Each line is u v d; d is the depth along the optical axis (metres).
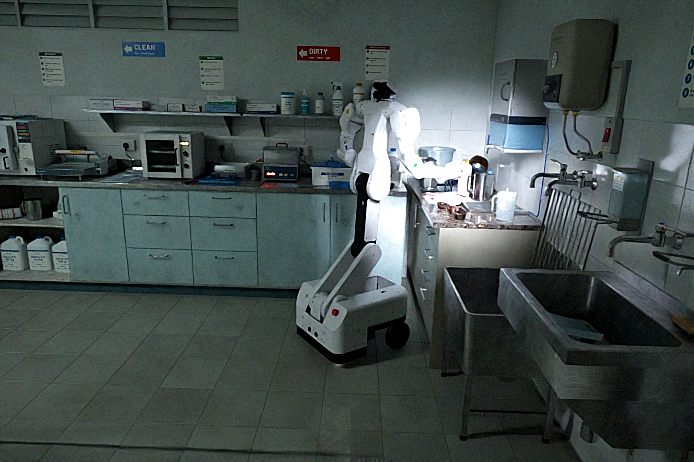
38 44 3.924
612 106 2.042
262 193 3.577
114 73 3.970
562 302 1.964
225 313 3.573
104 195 3.607
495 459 2.198
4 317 3.424
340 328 2.795
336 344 2.823
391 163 3.306
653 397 1.380
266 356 3.006
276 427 2.373
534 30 2.986
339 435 2.327
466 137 4.038
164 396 2.588
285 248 3.685
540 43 2.880
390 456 2.200
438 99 3.968
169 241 3.691
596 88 2.054
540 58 2.873
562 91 2.077
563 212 2.369
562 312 1.972
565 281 1.945
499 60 3.715
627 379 1.367
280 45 3.885
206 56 3.919
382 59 3.895
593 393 1.381
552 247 2.418
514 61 2.627
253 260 3.717
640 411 1.404
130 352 3.011
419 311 3.689
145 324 3.375
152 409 2.481
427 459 2.188
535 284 1.951
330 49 3.878
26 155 3.660
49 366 2.839
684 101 1.591
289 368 2.882
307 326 3.064
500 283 1.978
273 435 2.316
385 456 2.199
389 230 3.630
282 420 2.423
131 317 3.473
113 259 3.740
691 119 1.556
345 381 2.766
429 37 3.844
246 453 2.196
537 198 2.840
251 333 3.288
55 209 4.193
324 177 3.666
